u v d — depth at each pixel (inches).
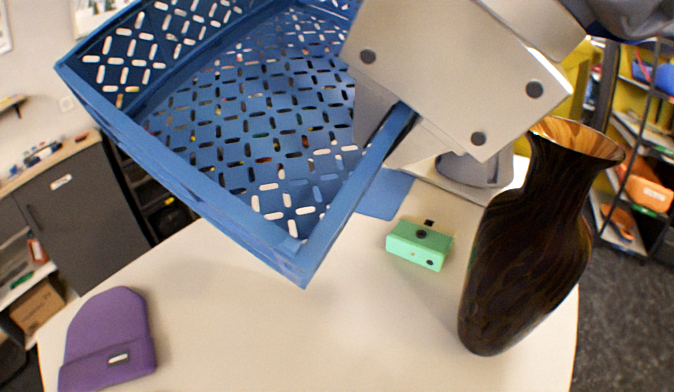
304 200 9.35
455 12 2.50
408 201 24.55
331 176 29.40
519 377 10.23
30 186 29.64
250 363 12.85
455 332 13.35
